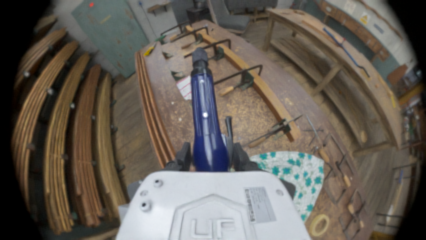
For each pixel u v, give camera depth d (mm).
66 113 615
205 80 153
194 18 1662
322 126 476
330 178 379
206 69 158
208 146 132
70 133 742
